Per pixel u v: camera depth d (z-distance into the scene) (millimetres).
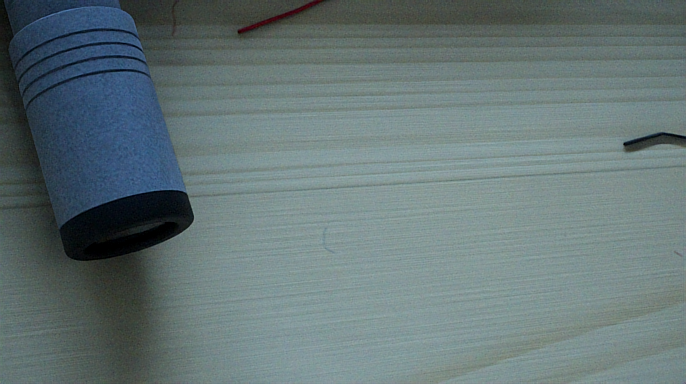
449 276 213
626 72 247
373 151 216
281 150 209
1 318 180
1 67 193
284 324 198
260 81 212
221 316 194
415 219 215
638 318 227
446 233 216
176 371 188
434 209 217
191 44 209
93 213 171
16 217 186
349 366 200
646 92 248
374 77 222
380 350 203
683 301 233
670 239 237
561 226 227
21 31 179
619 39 250
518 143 230
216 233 198
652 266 233
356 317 203
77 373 181
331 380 198
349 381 199
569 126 236
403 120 221
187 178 200
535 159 230
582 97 240
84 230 171
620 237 232
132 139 175
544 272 222
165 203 174
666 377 225
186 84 206
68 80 175
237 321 195
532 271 221
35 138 179
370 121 218
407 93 223
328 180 210
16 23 182
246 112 208
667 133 245
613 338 223
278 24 217
